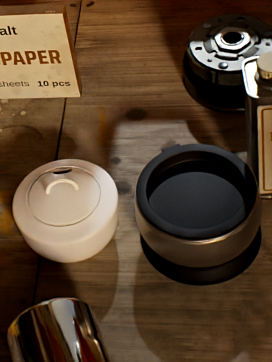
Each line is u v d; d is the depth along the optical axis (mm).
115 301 953
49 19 1095
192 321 921
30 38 1121
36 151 1126
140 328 926
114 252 998
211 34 1130
